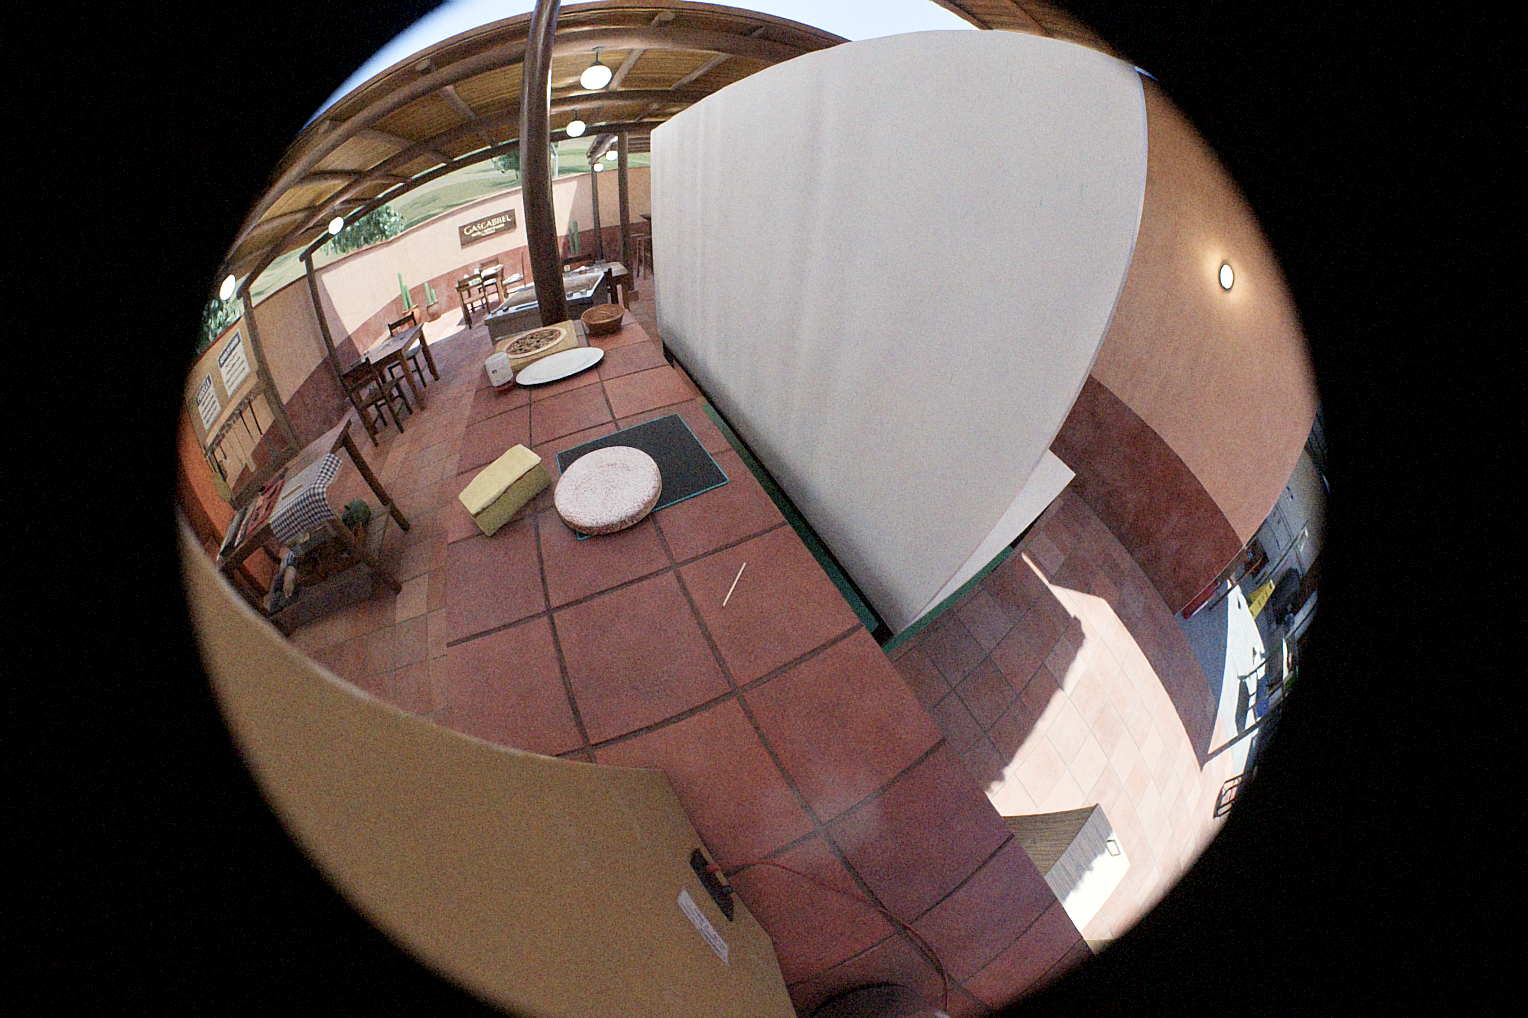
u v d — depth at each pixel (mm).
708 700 451
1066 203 182
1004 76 120
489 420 878
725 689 464
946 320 406
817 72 318
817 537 970
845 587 1396
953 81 178
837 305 588
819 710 446
